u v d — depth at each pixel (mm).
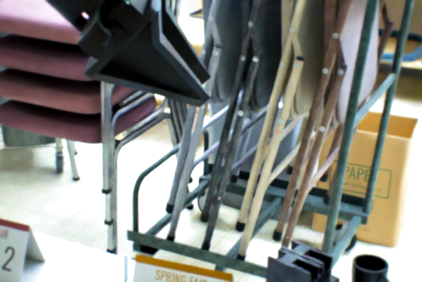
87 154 3156
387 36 2210
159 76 510
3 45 2215
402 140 2410
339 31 1810
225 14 1997
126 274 972
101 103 2112
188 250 2156
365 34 1753
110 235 2257
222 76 2033
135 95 2319
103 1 485
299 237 2593
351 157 2493
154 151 3204
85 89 2189
